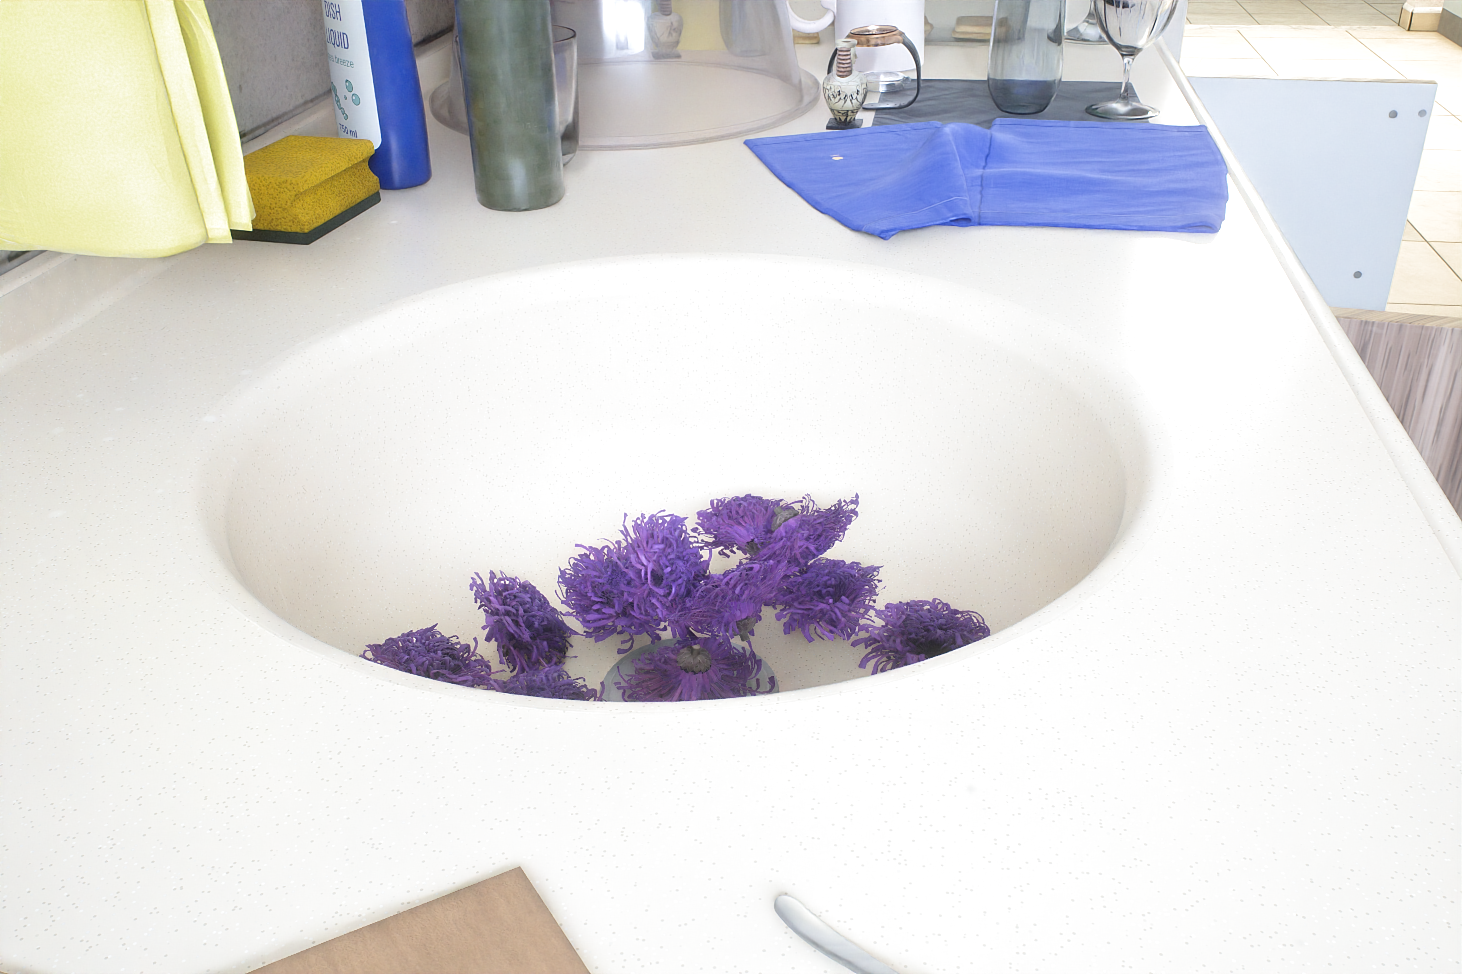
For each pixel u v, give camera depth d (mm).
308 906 350
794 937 338
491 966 324
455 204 896
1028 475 702
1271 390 615
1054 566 676
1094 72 1213
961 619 719
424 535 753
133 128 529
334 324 710
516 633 686
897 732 407
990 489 734
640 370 809
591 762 398
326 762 400
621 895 351
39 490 554
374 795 387
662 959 333
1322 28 5921
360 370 708
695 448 826
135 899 354
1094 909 344
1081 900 347
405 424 740
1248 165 1407
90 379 653
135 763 402
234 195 571
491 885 349
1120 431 608
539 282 776
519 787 389
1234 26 6006
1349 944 332
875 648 673
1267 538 502
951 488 759
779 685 688
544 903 343
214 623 466
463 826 375
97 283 738
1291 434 576
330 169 838
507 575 772
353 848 369
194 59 550
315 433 680
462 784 391
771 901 349
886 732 407
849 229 833
